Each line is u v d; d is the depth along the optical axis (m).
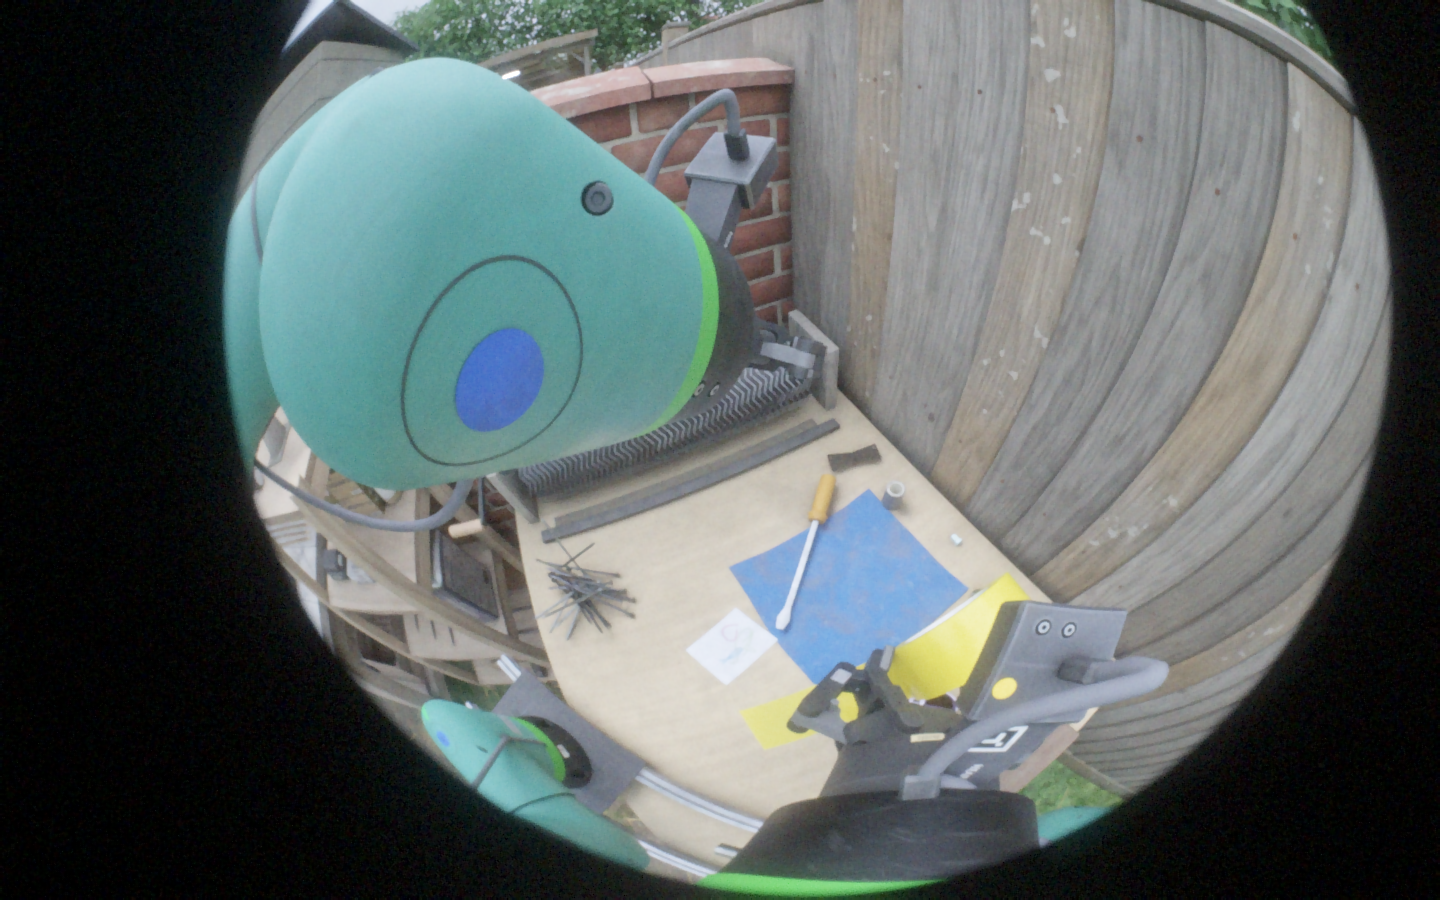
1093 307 0.358
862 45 0.522
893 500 0.639
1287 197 0.112
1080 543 0.411
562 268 0.063
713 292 0.137
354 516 0.078
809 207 0.825
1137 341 0.318
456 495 0.109
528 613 0.820
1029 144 0.365
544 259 0.058
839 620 0.486
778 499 0.687
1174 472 0.275
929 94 0.462
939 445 0.685
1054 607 0.071
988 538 0.610
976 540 0.590
